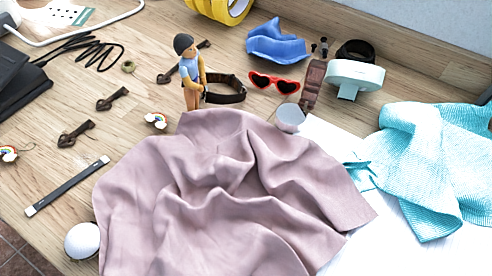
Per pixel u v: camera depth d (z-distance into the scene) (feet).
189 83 1.335
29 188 1.388
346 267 1.236
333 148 1.561
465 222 1.359
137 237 1.257
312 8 2.017
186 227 1.293
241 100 1.696
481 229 1.343
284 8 2.130
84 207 1.345
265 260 1.237
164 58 1.906
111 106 1.656
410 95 1.791
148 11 2.180
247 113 1.558
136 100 1.704
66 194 1.377
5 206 1.337
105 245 1.210
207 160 1.430
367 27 1.899
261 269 1.217
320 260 1.193
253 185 1.423
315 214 1.334
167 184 1.415
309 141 1.479
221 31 2.076
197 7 2.015
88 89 1.740
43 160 1.472
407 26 1.835
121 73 1.820
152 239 1.270
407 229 1.333
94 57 1.881
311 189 1.325
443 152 1.456
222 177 1.361
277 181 1.382
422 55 1.826
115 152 1.509
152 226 1.303
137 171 1.437
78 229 1.169
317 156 1.510
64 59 1.874
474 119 1.595
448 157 1.446
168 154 1.377
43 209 1.335
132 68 1.814
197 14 2.177
